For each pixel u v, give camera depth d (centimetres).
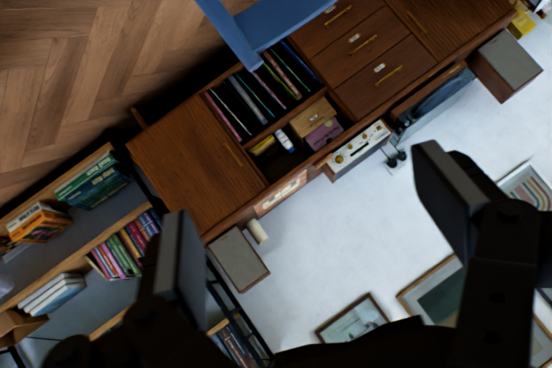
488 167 261.0
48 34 169.7
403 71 225.4
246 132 239.9
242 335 221.3
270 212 268.5
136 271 236.5
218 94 248.8
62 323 269.0
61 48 179.4
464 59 244.5
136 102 243.7
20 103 190.9
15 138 207.6
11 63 170.4
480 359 7.8
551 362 238.6
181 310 12.2
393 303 253.2
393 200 262.9
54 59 182.0
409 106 226.8
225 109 249.0
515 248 10.2
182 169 227.8
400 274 255.5
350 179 267.3
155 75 233.7
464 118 267.1
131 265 237.3
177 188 226.6
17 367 267.1
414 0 231.3
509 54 234.5
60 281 242.1
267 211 262.3
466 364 7.8
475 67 249.7
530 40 271.3
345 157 231.0
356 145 231.5
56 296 241.6
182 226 14.1
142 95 241.6
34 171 239.0
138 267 238.7
